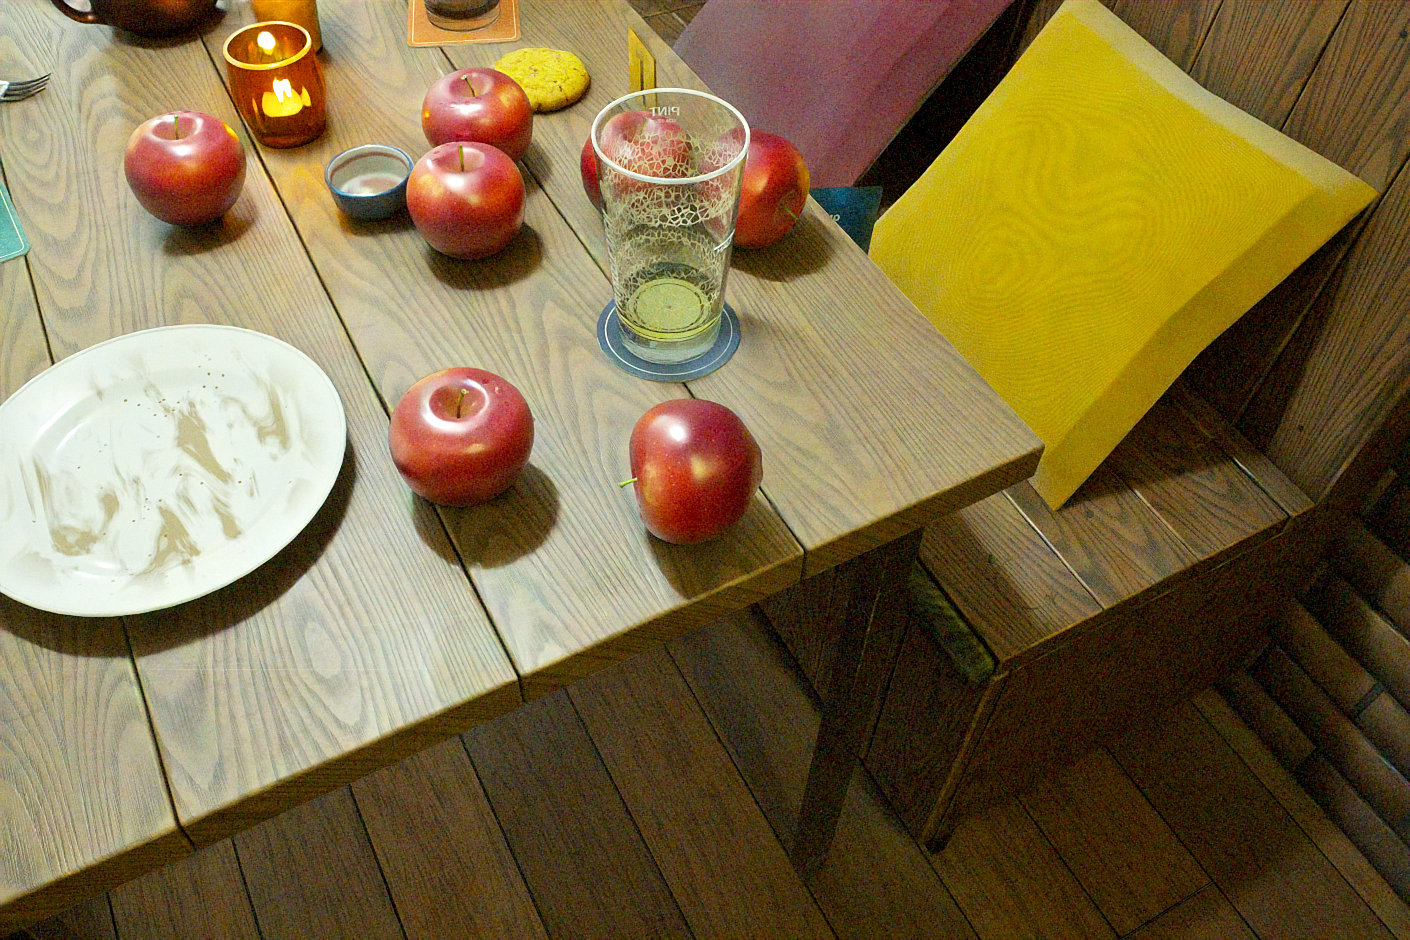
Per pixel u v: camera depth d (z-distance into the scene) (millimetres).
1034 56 1137
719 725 1420
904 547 820
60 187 853
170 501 665
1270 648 1359
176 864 1291
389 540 661
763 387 745
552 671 620
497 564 653
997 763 1179
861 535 685
